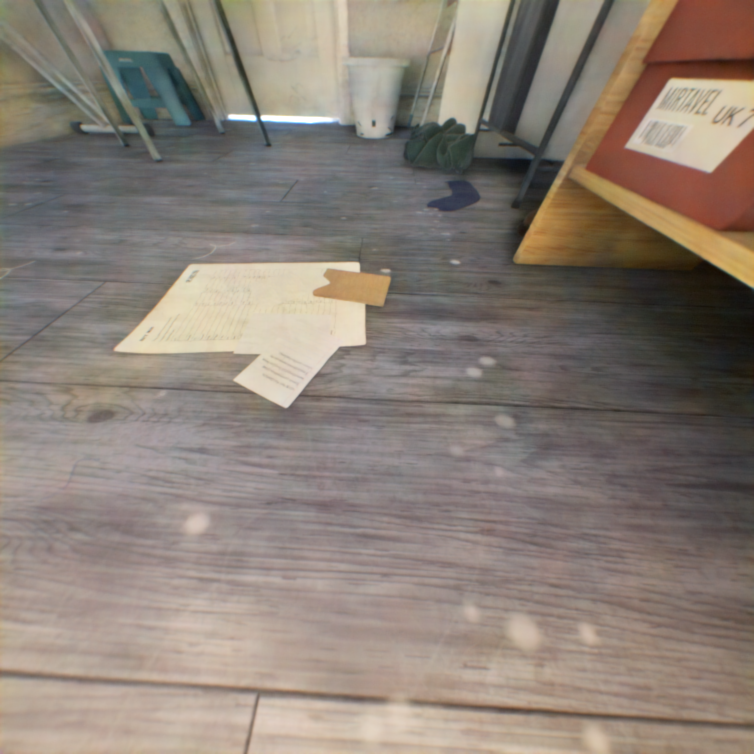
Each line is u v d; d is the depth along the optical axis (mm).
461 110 807
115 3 1095
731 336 298
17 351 263
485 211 552
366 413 223
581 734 116
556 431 215
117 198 565
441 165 741
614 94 246
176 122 1233
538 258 392
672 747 114
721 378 256
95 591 145
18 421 212
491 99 784
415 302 331
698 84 179
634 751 114
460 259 409
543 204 339
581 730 117
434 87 825
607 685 126
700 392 244
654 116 206
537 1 541
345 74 1223
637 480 190
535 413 226
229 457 196
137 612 140
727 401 238
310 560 156
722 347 286
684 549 163
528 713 120
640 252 376
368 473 190
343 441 206
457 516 172
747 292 360
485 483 187
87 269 369
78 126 1021
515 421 220
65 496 176
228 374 248
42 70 828
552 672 128
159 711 118
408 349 275
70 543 159
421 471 191
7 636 133
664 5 205
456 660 130
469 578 151
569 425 219
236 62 768
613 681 127
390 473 190
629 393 242
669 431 217
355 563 155
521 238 465
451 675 127
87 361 256
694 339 294
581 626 139
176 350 266
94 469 188
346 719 118
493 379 250
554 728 117
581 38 418
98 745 112
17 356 259
